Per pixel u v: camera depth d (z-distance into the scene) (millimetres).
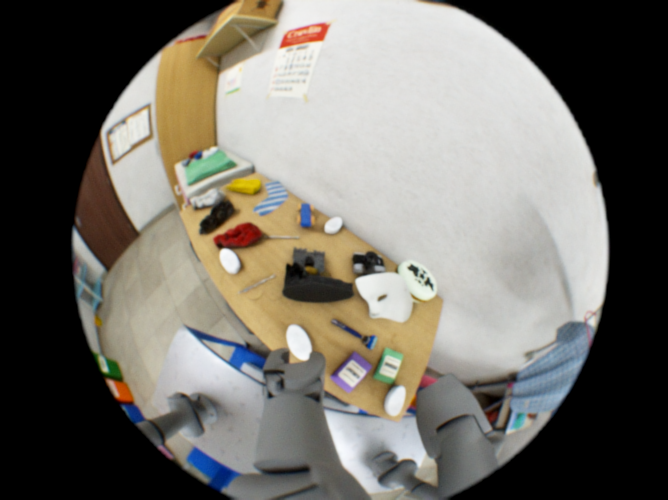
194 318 834
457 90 159
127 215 573
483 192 283
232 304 349
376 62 203
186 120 474
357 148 431
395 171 413
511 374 427
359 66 232
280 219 585
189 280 992
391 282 444
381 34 112
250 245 478
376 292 456
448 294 539
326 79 301
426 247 497
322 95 351
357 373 314
